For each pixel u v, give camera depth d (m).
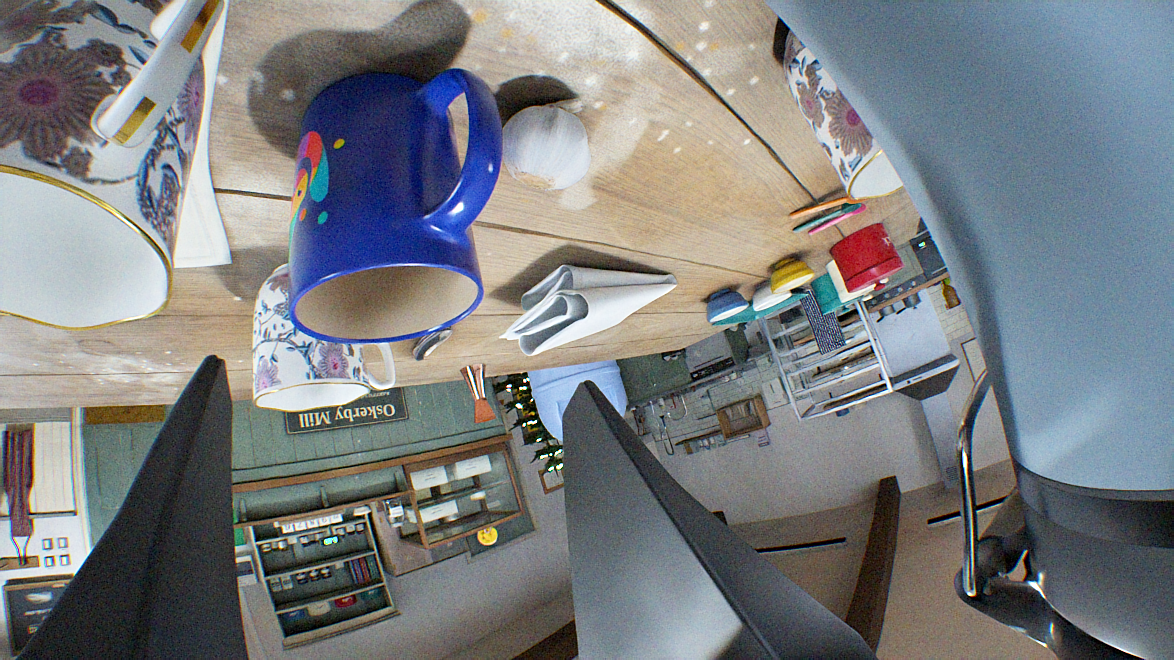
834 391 3.956
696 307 0.821
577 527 0.076
